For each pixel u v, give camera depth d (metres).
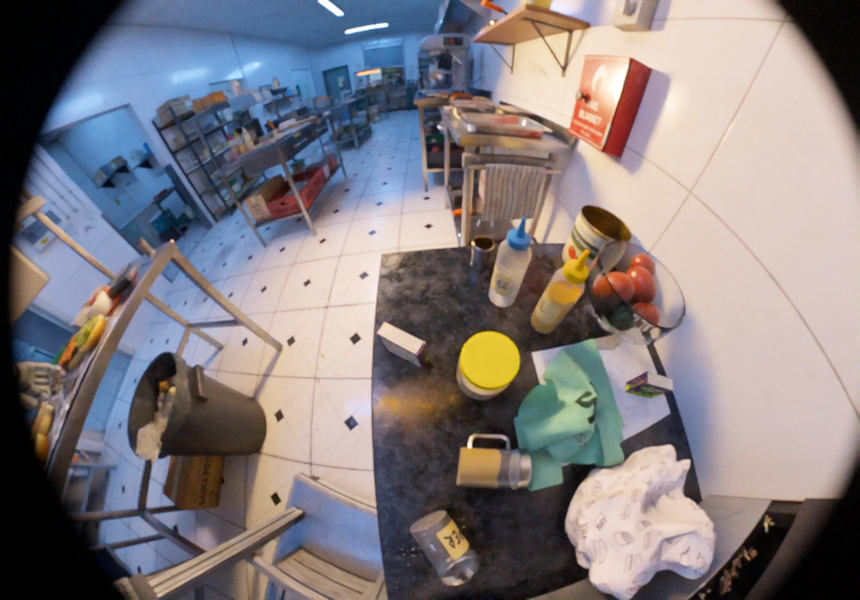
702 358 0.267
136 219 1.343
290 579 0.206
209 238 1.888
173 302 1.249
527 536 0.218
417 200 1.898
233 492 0.535
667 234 0.350
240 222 1.998
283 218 1.475
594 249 0.460
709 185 0.212
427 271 0.551
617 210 0.508
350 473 0.722
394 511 0.252
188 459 0.435
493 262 0.568
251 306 1.233
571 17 0.278
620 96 0.303
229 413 0.569
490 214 0.799
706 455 0.203
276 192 1.458
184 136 1.049
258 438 0.701
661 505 0.137
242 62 1.591
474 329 0.458
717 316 0.236
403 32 3.830
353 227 1.689
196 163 1.455
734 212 0.175
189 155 1.381
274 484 0.622
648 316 0.300
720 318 0.229
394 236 1.597
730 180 0.166
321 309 1.226
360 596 0.266
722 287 0.223
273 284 1.351
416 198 1.921
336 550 0.406
